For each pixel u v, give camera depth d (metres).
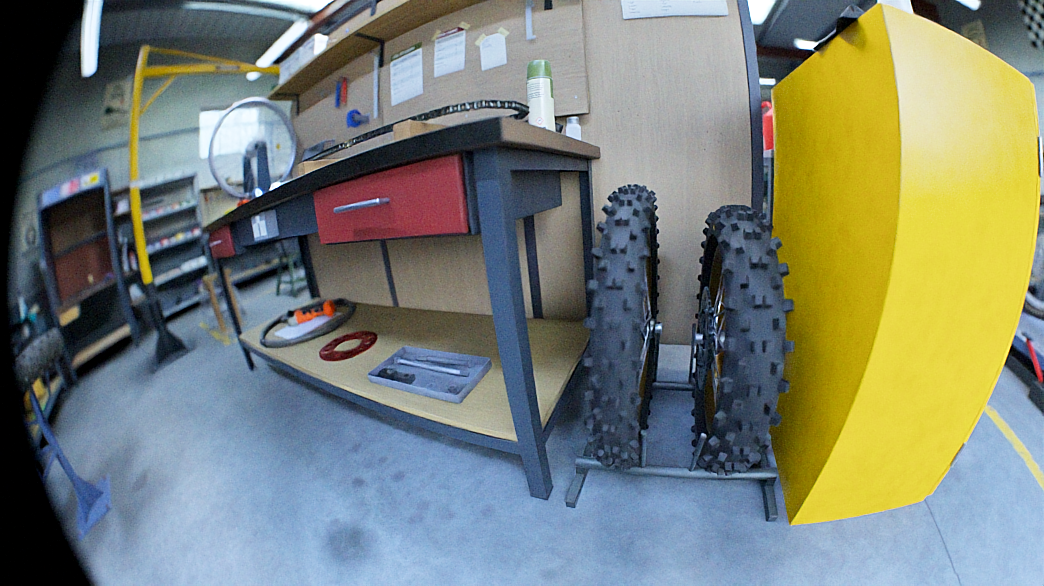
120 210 0.982
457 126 0.446
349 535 0.548
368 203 0.504
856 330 0.453
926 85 0.245
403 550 0.547
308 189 0.577
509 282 0.552
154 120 1.284
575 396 1.165
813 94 0.554
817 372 0.600
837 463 0.474
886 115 0.313
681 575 0.502
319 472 0.725
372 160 0.504
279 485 0.625
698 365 0.819
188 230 2.248
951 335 0.338
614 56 0.954
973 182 0.257
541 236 1.236
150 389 0.779
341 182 0.622
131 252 1.218
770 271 0.514
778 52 5.224
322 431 0.907
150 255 1.650
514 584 0.503
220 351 1.390
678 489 0.737
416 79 1.104
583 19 0.927
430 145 0.467
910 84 0.257
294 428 0.890
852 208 0.466
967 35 1.270
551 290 1.298
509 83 1.034
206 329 1.734
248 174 1.044
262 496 0.560
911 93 0.261
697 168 1.016
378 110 1.194
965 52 0.182
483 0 0.947
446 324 1.287
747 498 0.666
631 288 0.521
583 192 1.107
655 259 1.041
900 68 0.254
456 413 0.760
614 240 0.560
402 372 0.892
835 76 0.437
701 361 0.810
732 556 0.521
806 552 0.470
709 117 0.949
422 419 0.764
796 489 0.579
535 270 1.283
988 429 0.490
